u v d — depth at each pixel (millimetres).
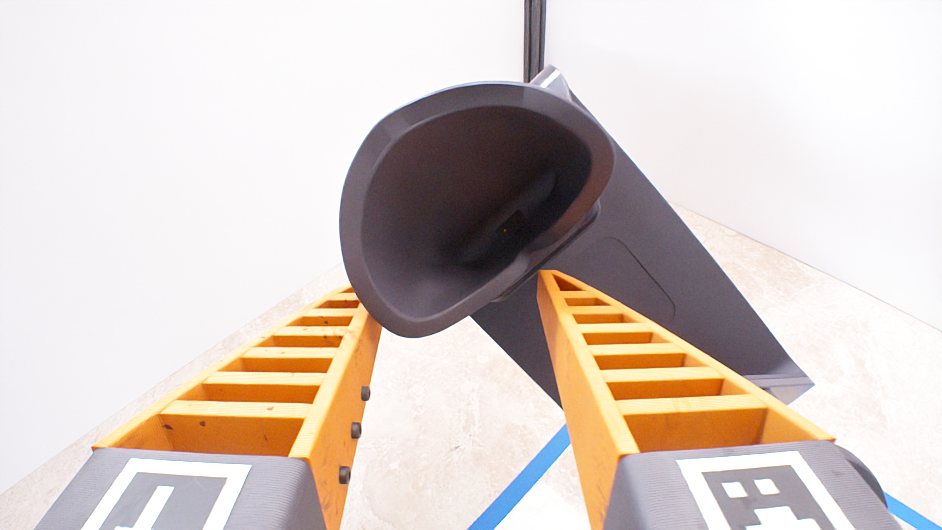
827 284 484
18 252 303
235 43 354
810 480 58
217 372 84
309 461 65
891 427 365
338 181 493
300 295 517
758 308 468
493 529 338
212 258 427
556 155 118
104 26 283
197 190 388
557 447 380
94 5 273
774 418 73
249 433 75
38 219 305
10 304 313
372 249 106
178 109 346
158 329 417
